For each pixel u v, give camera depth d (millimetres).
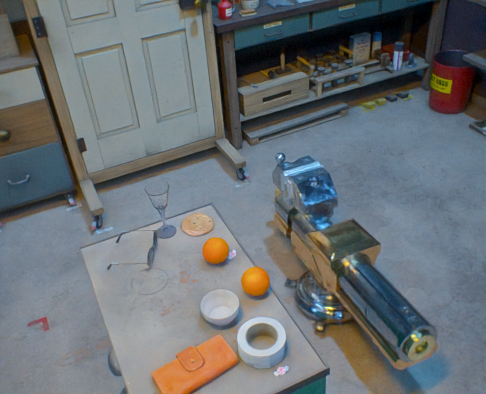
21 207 3286
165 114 3224
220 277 1521
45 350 2409
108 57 2890
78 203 3280
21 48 2882
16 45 2758
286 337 1340
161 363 1302
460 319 2397
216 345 1309
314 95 3746
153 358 1316
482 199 3059
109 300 1478
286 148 3627
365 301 2052
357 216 3011
